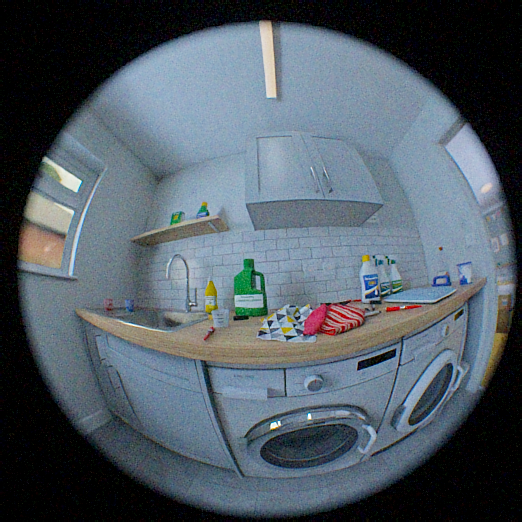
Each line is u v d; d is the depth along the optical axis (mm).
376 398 251
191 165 1145
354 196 602
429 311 229
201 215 865
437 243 651
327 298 851
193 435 255
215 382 301
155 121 508
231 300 894
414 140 491
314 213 750
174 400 287
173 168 1108
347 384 273
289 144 699
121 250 807
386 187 950
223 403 291
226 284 912
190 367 298
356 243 888
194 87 354
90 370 302
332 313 384
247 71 311
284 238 932
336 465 180
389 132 618
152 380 295
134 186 848
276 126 828
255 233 950
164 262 978
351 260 874
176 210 1054
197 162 1127
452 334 234
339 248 892
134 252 961
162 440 238
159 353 309
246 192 643
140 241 887
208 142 915
